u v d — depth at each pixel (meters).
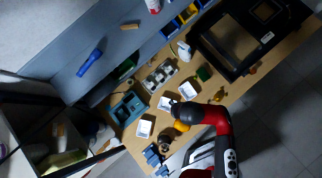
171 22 1.145
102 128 1.652
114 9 0.883
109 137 1.736
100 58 0.941
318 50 2.103
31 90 0.950
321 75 2.058
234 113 2.110
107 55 0.938
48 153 1.127
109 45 0.946
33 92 0.972
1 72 0.741
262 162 1.995
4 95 0.794
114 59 0.930
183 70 1.339
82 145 1.108
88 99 1.138
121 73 1.134
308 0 1.346
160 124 1.299
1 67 0.731
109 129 1.748
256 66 1.280
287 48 1.272
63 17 0.747
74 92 0.929
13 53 0.719
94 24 0.872
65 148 1.118
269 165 1.981
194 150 1.968
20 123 1.105
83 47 0.944
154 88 1.302
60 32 0.794
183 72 1.337
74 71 0.948
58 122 1.150
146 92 1.347
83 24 0.827
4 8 0.578
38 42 0.758
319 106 2.010
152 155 1.222
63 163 0.898
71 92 0.932
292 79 2.089
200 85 1.307
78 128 1.809
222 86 1.287
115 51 0.936
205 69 1.288
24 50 0.742
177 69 1.345
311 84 2.056
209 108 0.766
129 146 1.302
